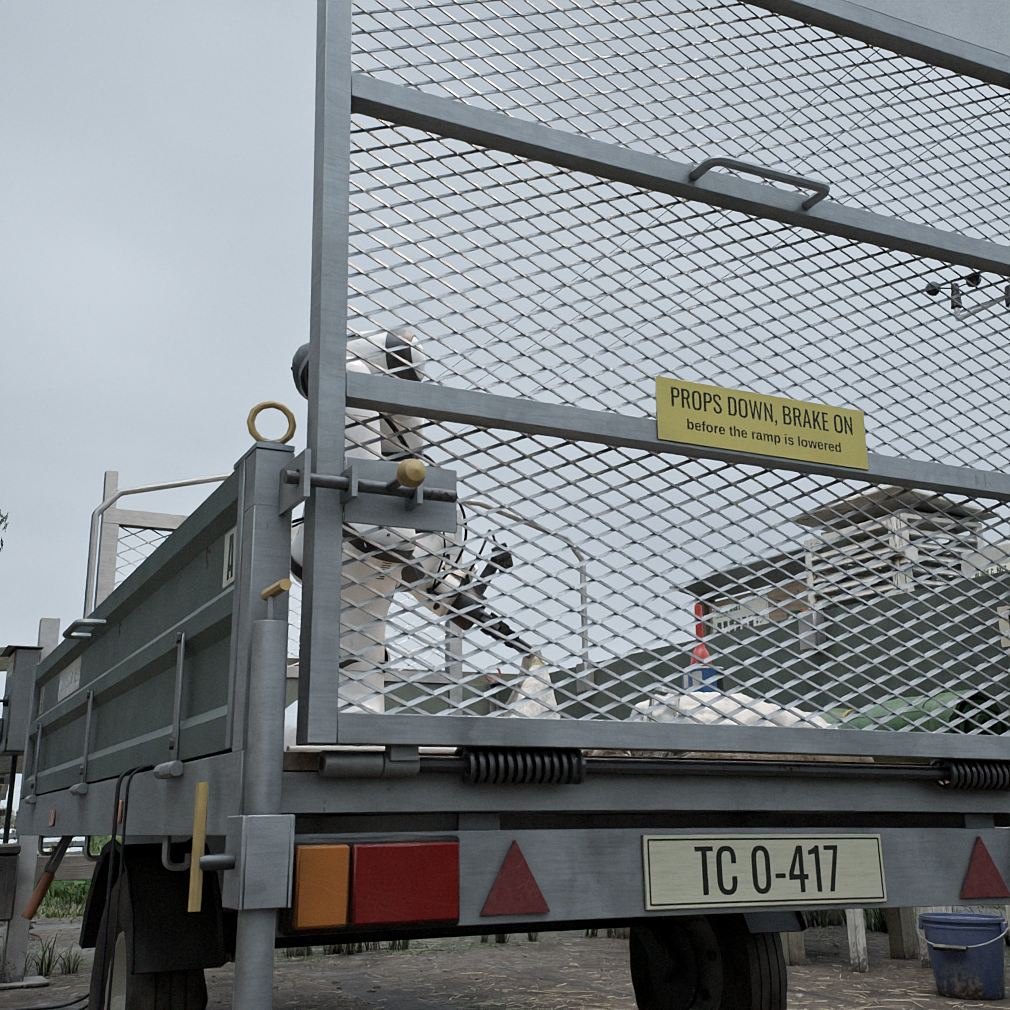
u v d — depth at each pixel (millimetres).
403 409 1294
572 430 1371
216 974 4082
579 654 1343
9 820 4131
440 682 3398
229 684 1234
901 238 1689
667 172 1525
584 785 1326
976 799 1574
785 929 2190
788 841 1431
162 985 1740
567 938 5092
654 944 2345
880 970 4037
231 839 1121
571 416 1375
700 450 1450
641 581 1405
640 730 1320
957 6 1854
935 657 2007
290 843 1108
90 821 1928
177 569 1596
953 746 1515
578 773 1327
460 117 1401
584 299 1462
